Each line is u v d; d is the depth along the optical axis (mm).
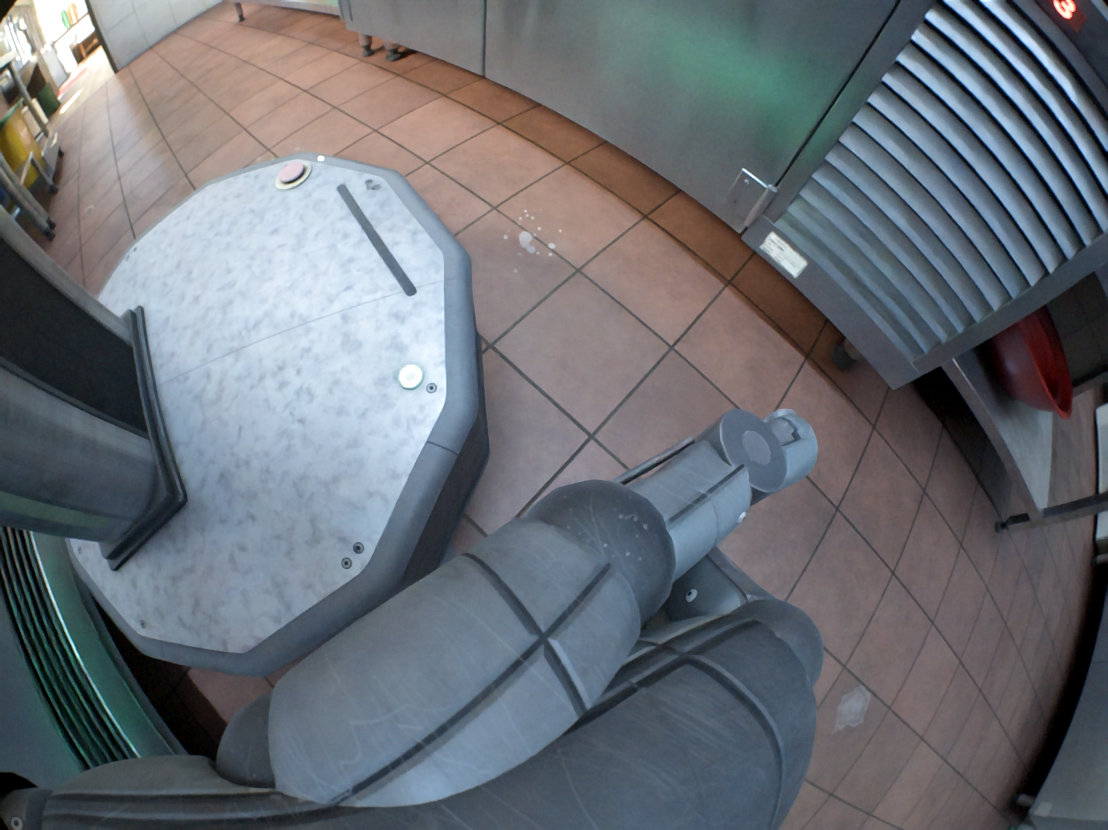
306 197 364
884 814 429
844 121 324
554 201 718
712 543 71
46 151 478
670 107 474
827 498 615
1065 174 145
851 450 648
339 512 285
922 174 297
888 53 219
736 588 65
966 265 320
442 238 364
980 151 219
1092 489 827
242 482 279
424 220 369
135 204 630
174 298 314
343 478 293
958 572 608
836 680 525
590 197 732
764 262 744
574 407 606
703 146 493
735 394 646
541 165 746
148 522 245
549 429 593
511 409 594
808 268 521
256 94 778
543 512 62
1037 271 238
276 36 914
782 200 472
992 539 645
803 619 54
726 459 78
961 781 442
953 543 626
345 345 323
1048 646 576
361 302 335
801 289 557
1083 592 661
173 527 256
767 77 347
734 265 728
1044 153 148
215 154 693
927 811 420
